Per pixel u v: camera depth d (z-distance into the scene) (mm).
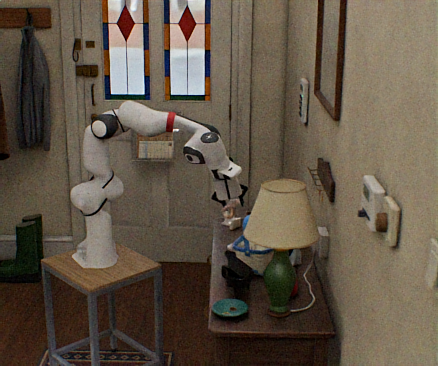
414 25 1339
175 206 4408
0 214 4439
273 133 4246
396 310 1455
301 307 2238
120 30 4092
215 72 4141
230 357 2149
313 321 2146
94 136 2786
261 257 2420
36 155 4315
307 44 3088
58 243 4469
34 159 4323
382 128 1610
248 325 2120
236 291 2300
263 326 2114
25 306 3908
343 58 2134
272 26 4051
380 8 1636
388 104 1552
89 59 4130
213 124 4237
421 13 1291
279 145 4268
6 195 4399
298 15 3474
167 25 4081
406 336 1370
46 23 4048
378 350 1614
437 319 1173
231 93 4176
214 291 2350
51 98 4204
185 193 4381
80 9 4044
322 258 2555
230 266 2279
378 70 1656
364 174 1812
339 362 2146
